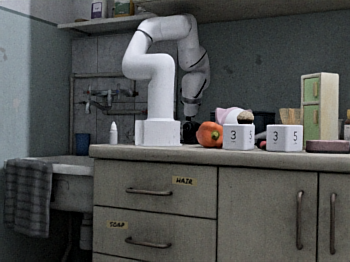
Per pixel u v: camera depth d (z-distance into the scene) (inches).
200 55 61.22
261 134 53.92
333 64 60.31
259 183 41.94
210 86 68.66
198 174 44.85
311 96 46.56
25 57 70.70
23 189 61.03
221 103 67.83
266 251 41.64
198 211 44.86
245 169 42.57
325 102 45.54
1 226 66.96
